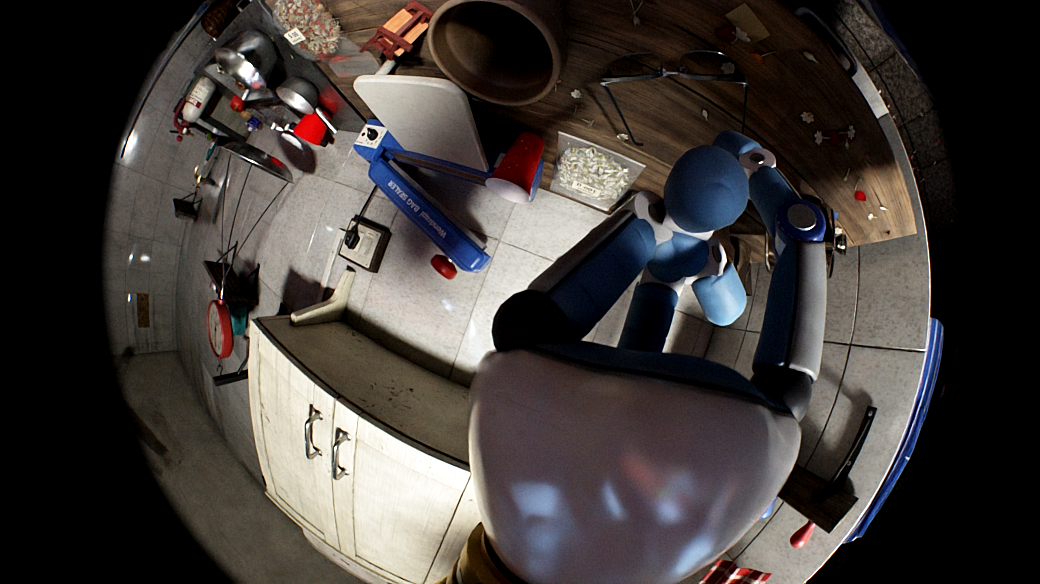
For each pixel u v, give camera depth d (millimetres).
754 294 480
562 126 345
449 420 400
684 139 261
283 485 255
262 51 147
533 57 185
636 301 93
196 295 543
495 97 196
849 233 176
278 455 267
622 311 600
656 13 120
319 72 306
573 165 391
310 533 226
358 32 193
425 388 477
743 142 70
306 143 625
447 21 125
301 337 375
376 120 454
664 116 242
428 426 353
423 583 244
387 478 283
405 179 475
